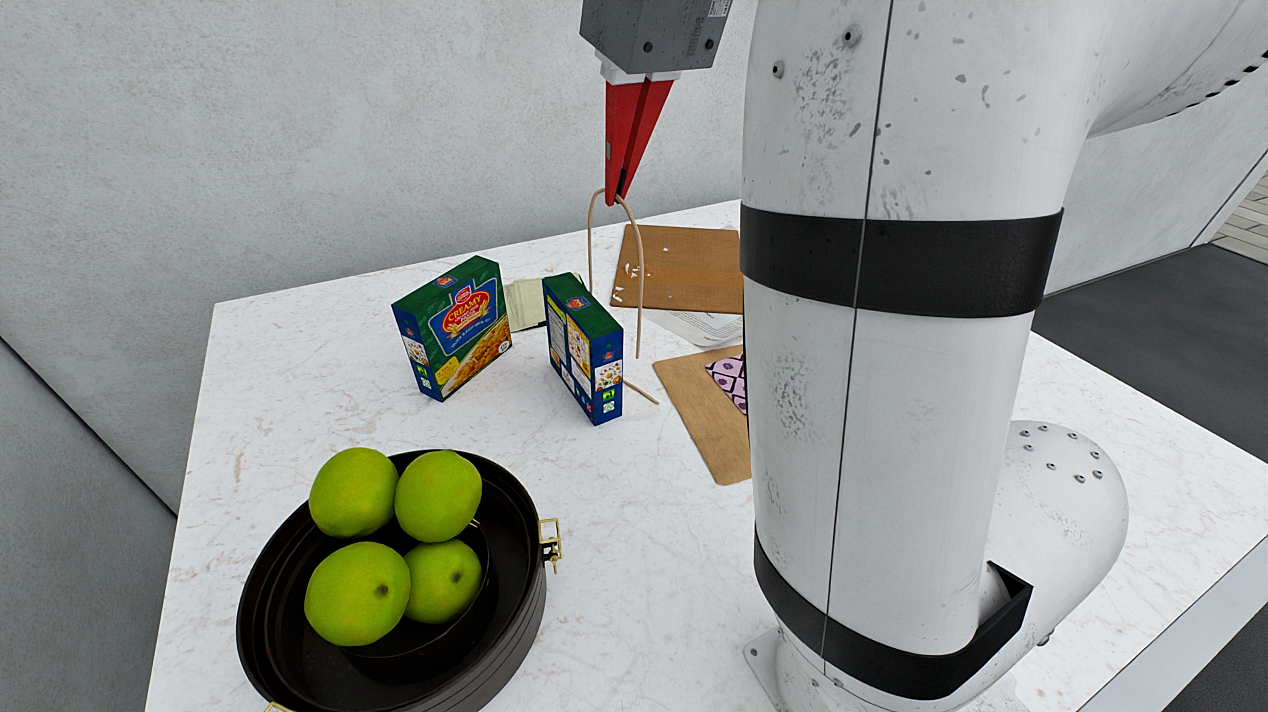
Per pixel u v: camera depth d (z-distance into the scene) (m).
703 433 0.589
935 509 0.124
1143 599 0.458
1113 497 0.205
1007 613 0.158
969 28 0.087
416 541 0.478
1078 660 0.417
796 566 0.165
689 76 1.012
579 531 0.492
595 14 0.329
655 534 0.492
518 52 0.861
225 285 0.884
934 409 0.114
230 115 0.752
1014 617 0.164
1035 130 0.090
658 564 0.469
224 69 0.720
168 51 0.686
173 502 1.092
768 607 0.442
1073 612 0.447
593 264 0.875
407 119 0.851
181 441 1.019
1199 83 0.133
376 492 0.392
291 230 0.877
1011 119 0.089
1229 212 2.690
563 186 1.038
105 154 0.720
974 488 0.121
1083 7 0.084
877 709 0.170
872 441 0.125
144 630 0.933
